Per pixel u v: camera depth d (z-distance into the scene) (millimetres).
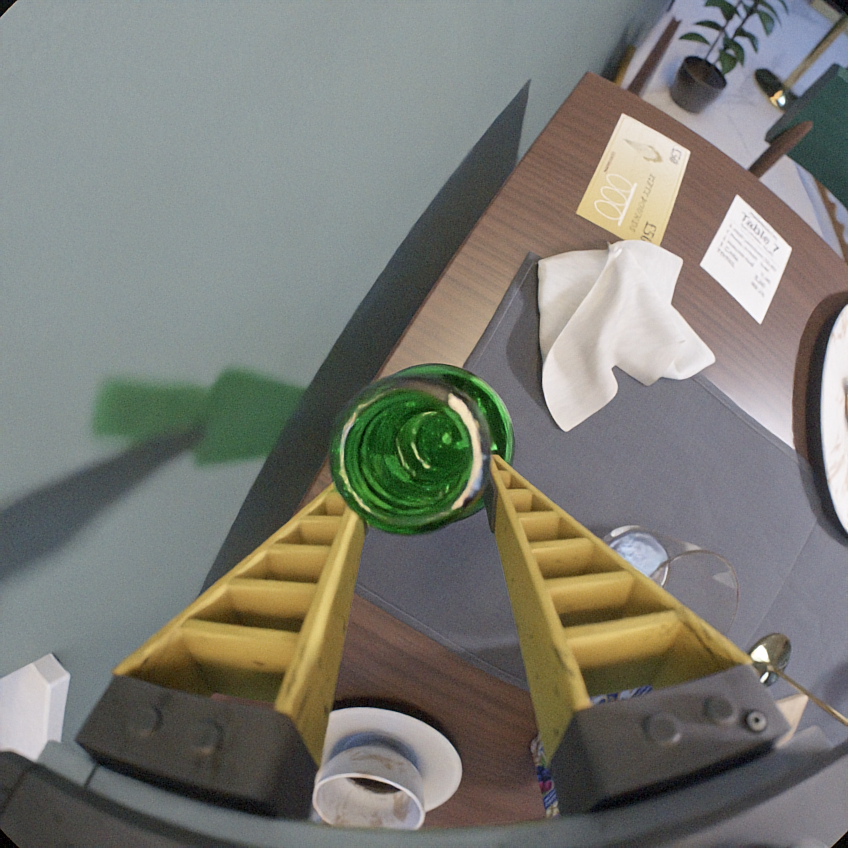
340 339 356
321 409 418
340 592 72
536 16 245
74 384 117
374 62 153
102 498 161
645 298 258
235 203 146
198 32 75
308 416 393
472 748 281
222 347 201
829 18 906
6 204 60
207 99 98
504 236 291
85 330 111
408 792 216
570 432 283
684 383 276
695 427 274
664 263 272
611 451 280
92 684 208
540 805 273
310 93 136
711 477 273
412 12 142
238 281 182
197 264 148
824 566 258
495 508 101
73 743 198
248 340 221
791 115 336
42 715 133
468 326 291
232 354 214
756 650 257
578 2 289
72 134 66
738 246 275
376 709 268
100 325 117
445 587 285
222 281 170
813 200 958
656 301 255
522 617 69
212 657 53
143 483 191
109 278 110
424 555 287
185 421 204
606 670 54
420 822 214
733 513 270
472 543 286
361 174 218
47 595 139
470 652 282
